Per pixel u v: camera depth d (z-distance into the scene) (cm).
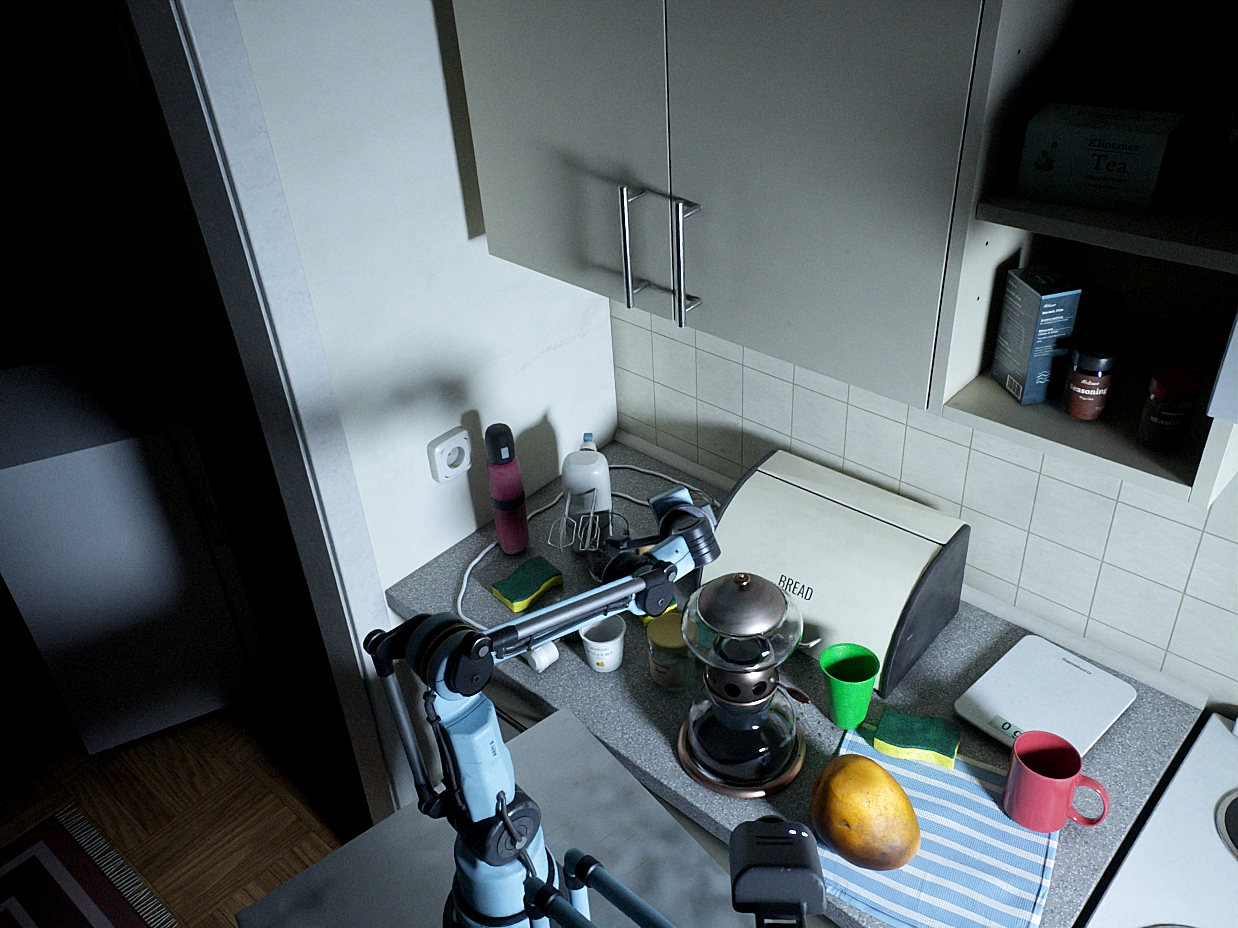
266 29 140.0
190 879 252.3
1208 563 149.8
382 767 206.7
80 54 307.1
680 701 164.5
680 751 155.5
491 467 184.0
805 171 123.6
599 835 142.5
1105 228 105.4
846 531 169.1
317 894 138.3
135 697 279.0
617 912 133.6
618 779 149.6
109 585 260.6
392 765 205.1
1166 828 143.7
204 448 300.5
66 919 246.4
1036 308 117.7
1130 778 150.2
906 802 137.2
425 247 170.1
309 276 156.3
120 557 258.2
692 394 203.9
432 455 184.8
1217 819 144.2
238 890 249.0
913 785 150.2
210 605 274.7
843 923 137.2
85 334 332.5
